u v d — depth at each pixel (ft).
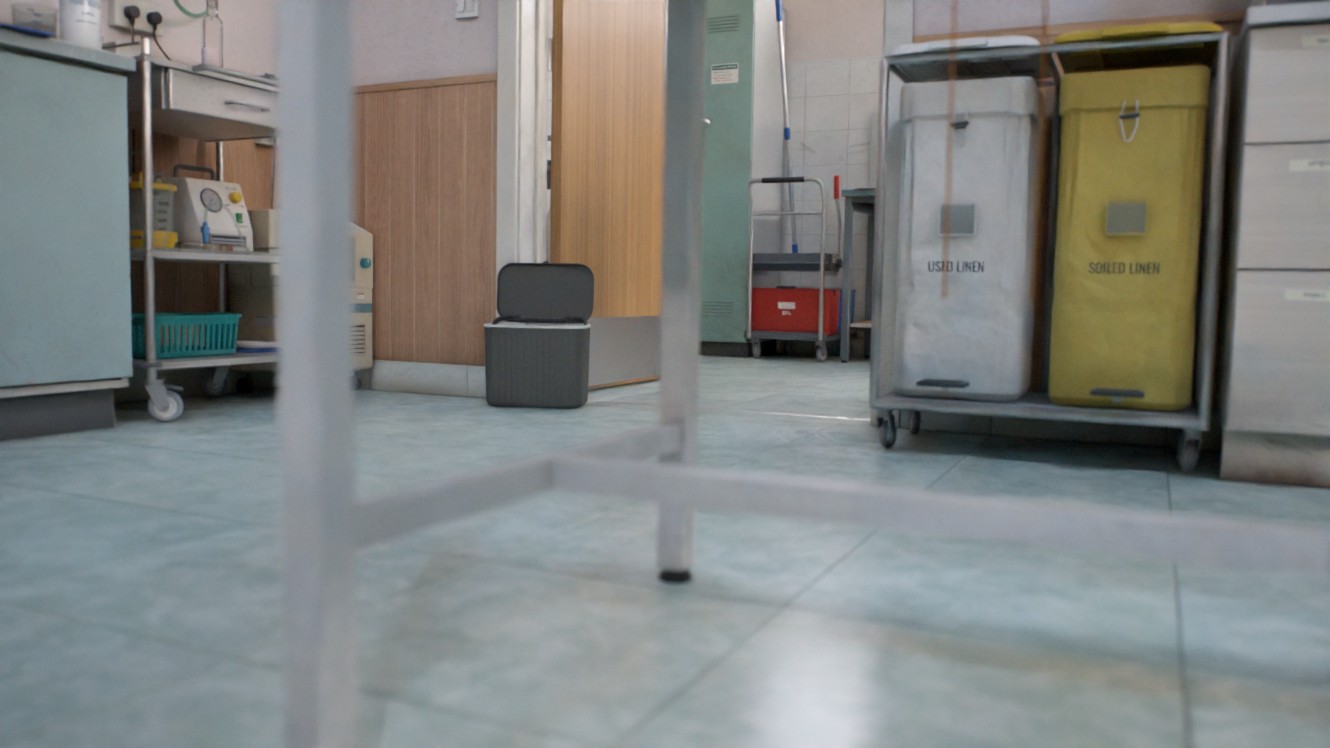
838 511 2.727
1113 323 6.841
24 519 4.830
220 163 10.189
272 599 3.689
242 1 10.627
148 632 3.307
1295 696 2.928
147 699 2.774
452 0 10.455
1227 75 6.341
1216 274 6.442
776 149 18.590
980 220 7.171
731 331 17.813
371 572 4.067
